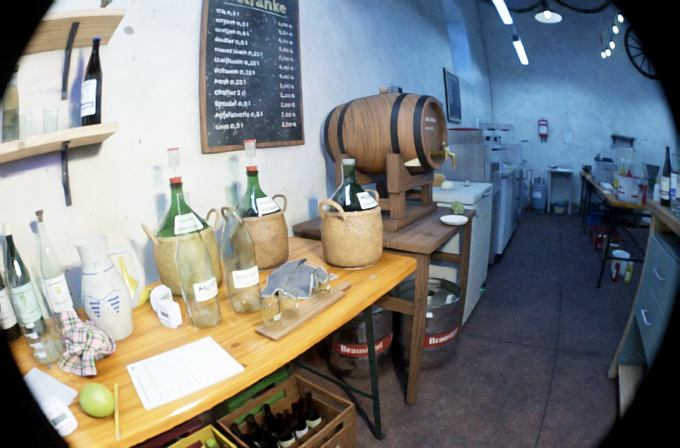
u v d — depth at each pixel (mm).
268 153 1356
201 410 433
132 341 582
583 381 1080
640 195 1885
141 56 843
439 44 2882
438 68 2862
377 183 1704
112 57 756
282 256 1042
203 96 1048
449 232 1240
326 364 1655
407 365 1570
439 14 2914
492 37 4648
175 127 1004
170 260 782
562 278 2286
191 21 964
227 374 506
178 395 431
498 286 2371
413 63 2410
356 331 1446
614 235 3038
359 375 1504
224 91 1115
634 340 884
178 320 671
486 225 2031
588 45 3476
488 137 2201
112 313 549
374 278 926
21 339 453
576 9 3318
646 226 3203
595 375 1078
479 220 1834
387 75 2088
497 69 4770
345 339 1472
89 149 758
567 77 3952
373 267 1010
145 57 856
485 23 4643
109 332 555
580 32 3494
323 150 1637
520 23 4217
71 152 707
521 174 4054
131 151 883
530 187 4783
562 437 802
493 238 2741
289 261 1092
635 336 882
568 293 2013
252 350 594
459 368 1488
